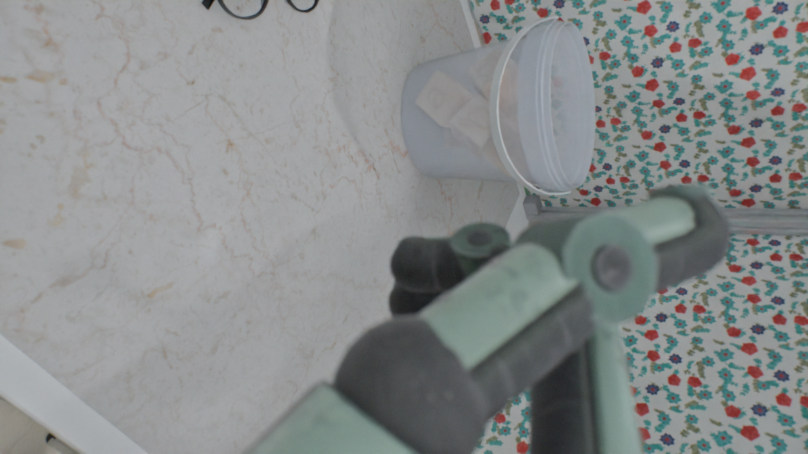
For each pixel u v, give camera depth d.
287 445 0.052
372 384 0.055
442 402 0.054
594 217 0.065
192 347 0.393
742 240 0.803
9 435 0.944
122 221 0.350
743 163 0.769
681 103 0.750
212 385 0.408
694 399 0.651
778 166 0.749
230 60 0.423
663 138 0.804
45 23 0.312
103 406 0.339
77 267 0.326
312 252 0.502
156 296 0.370
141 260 0.361
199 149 0.399
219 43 0.415
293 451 0.051
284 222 0.472
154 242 0.368
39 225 0.309
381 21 0.599
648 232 0.068
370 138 0.580
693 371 0.677
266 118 0.455
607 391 0.067
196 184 0.397
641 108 0.784
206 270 0.404
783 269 0.737
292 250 0.480
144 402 0.362
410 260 0.103
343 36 0.542
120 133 0.349
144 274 0.362
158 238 0.371
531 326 0.059
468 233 0.105
